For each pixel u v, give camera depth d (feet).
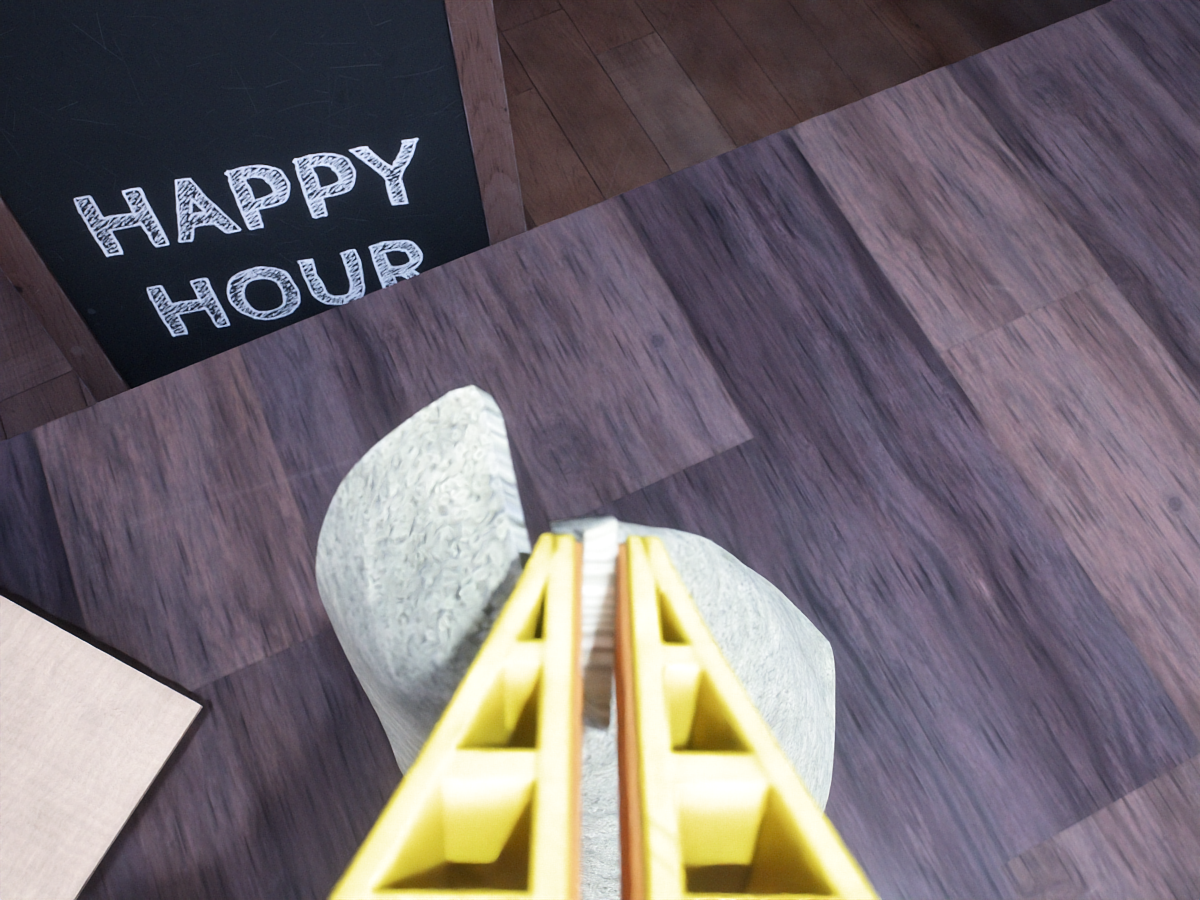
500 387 1.732
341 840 1.450
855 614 1.575
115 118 2.736
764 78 5.678
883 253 1.833
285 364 1.751
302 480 1.667
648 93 5.638
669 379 1.736
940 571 1.601
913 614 1.574
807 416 1.707
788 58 5.733
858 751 1.494
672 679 0.337
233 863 1.438
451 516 0.469
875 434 1.694
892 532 1.626
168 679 1.541
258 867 1.436
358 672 0.829
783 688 0.825
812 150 1.924
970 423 1.701
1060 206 1.872
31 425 4.864
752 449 1.684
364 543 0.525
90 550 1.622
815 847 0.273
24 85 2.611
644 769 0.295
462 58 2.789
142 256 3.111
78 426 1.707
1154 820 1.453
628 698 0.323
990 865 1.432
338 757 1.495
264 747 1.501
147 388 1.735
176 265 3.164
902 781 1.477
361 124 2.908
